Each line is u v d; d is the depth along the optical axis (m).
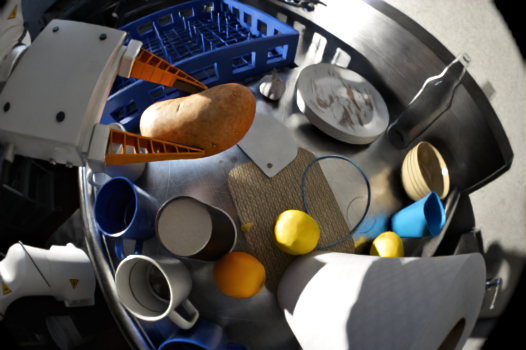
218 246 0.191
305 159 0.315
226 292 0.183
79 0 1.002
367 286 0.081
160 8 0.934
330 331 0.073
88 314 0.237
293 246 0.206
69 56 0.064
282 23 0.371
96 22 1.309
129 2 1.039
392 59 0.294
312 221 0.222
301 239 0.205
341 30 0.375
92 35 0.076
